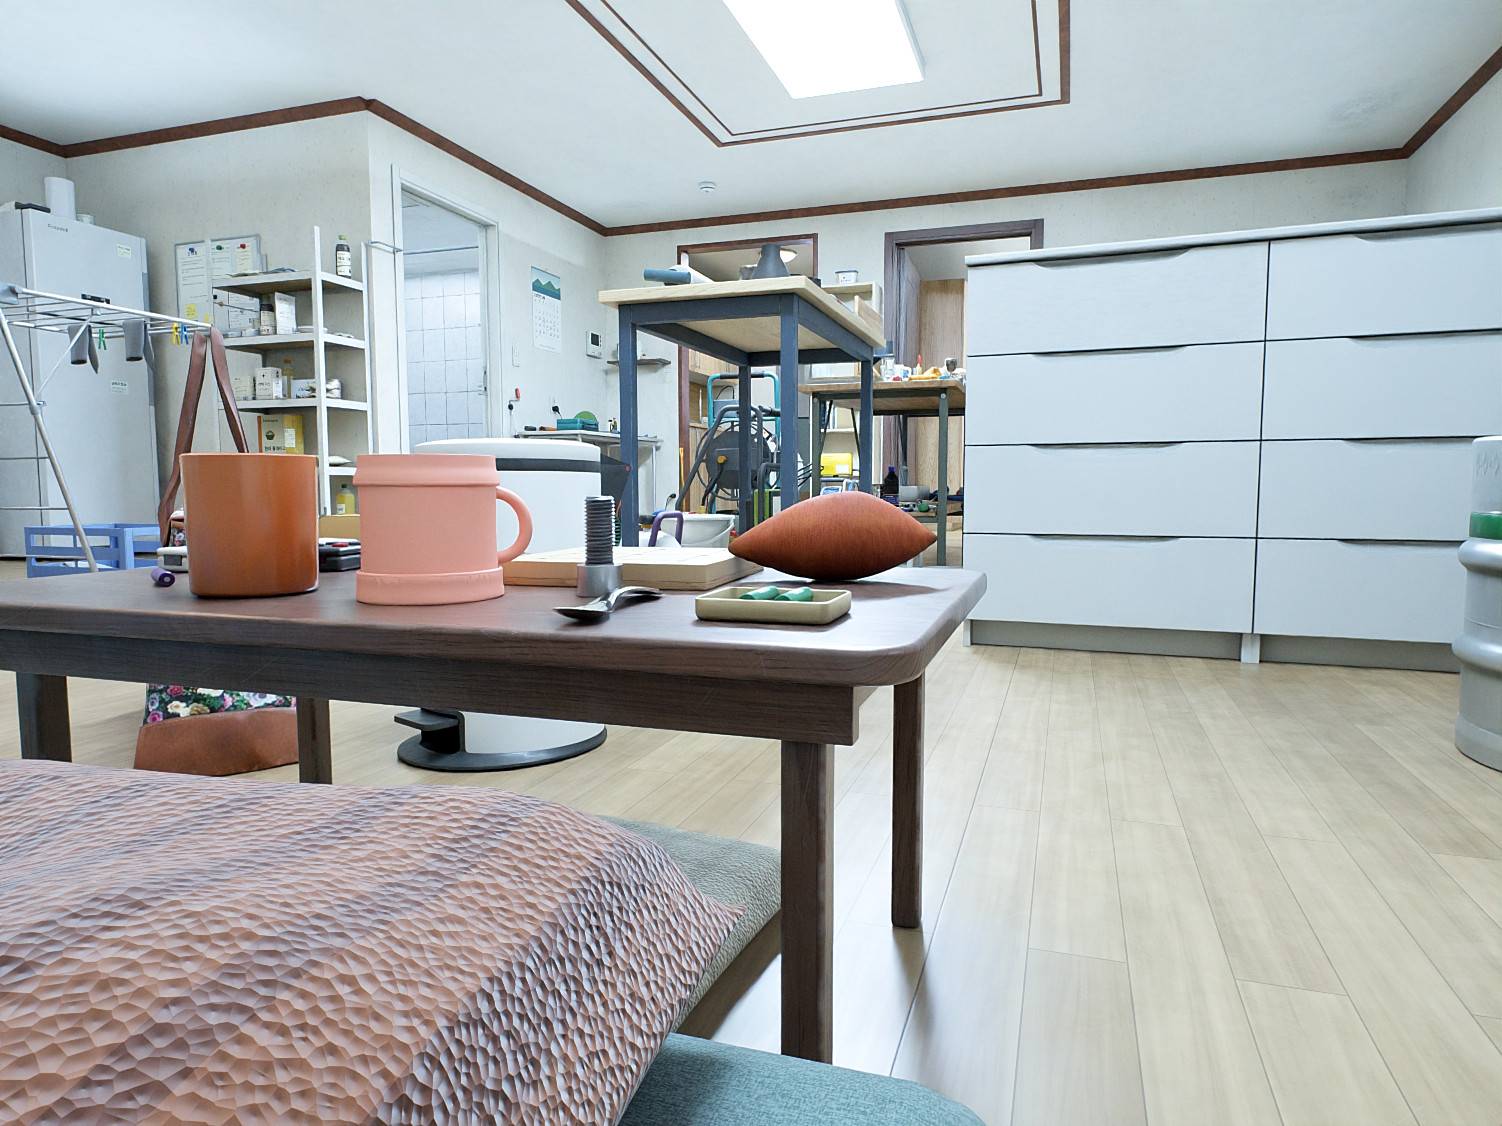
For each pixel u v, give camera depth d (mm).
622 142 5252
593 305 6916
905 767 775
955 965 726
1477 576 1262
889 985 697
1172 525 1972
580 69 4332
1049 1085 580
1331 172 5518
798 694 443
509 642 469
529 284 6098
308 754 940
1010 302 2058
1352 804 1090
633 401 1995
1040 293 2033
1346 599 1864
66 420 4696
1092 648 2108
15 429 4660
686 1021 650
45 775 253
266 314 4683
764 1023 648
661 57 4212
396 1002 171
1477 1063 602
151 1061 138
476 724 1239
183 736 1186
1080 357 2022
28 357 4591
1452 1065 600
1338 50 4157
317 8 3775
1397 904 830
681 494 3534
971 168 5694
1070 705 1583
